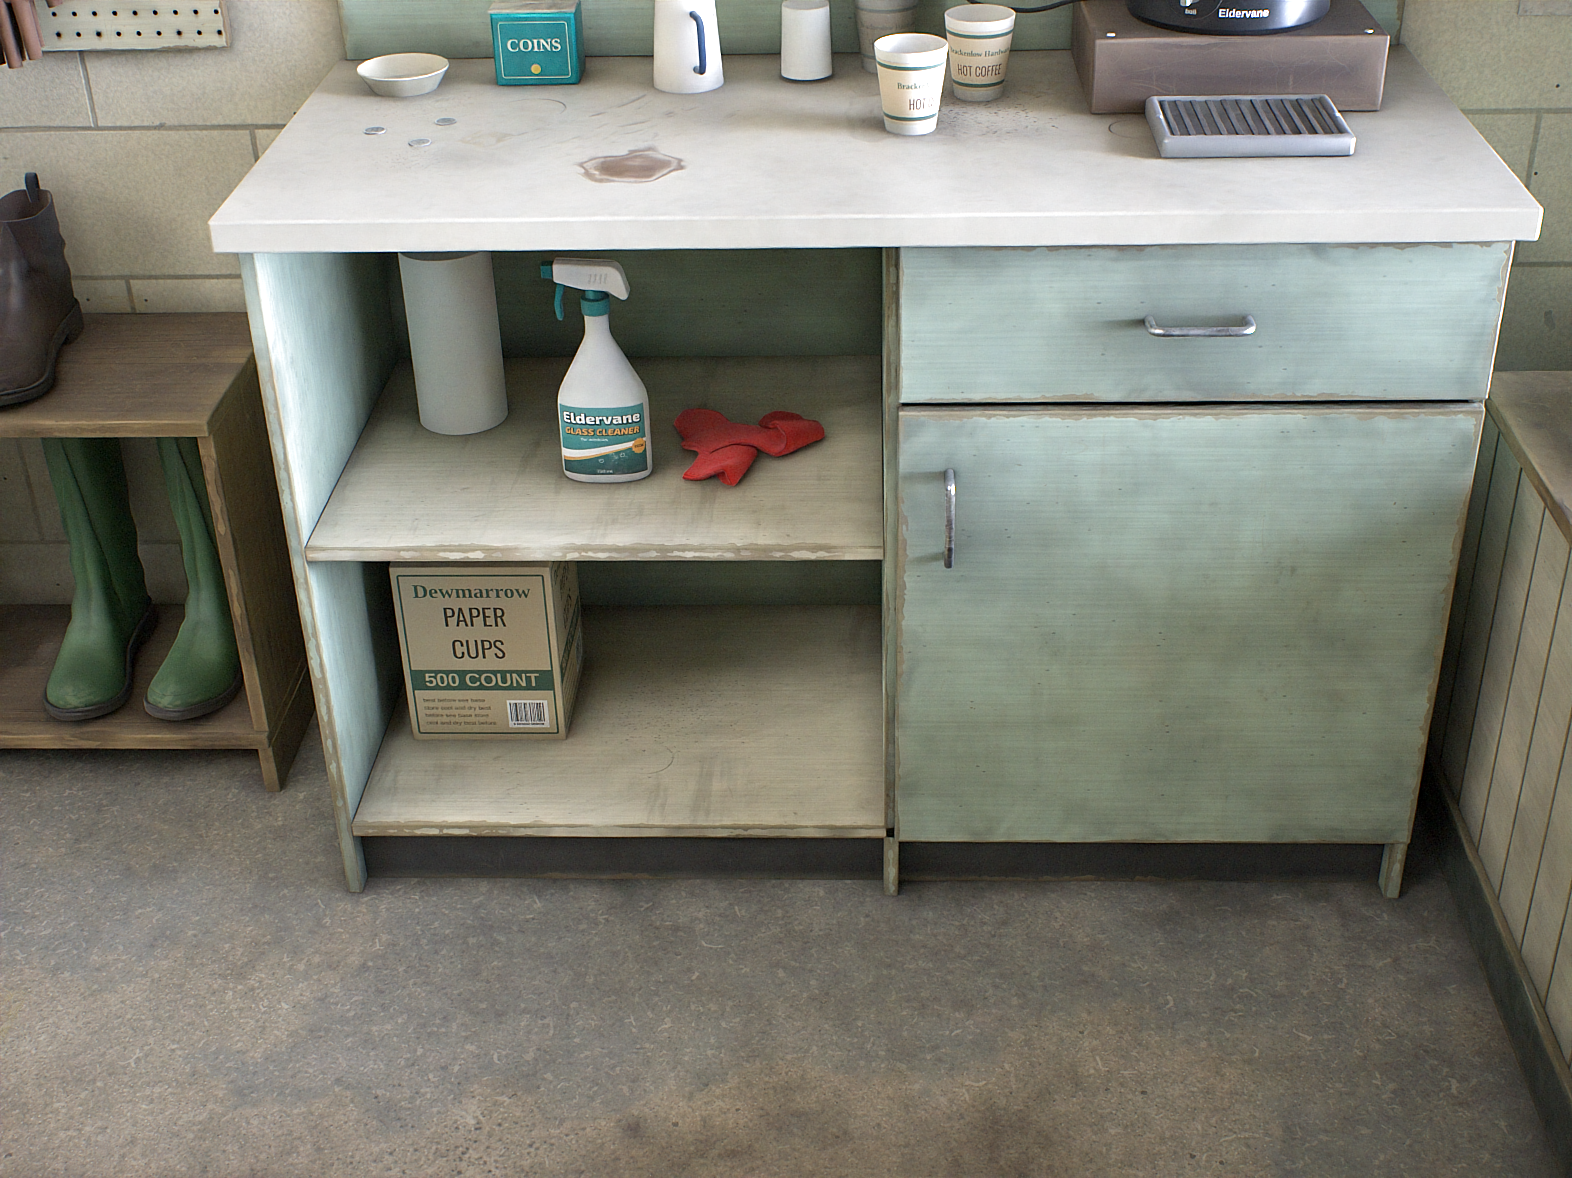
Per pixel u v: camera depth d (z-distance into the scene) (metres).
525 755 2.545
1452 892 2.424
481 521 2.273
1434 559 2.157
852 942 2.382
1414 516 2.131
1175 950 2.355
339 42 2.478
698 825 2.410
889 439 2.131
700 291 2.609
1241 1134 2.103
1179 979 2.311
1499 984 2.243
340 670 2.383
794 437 2.386
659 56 2.316
